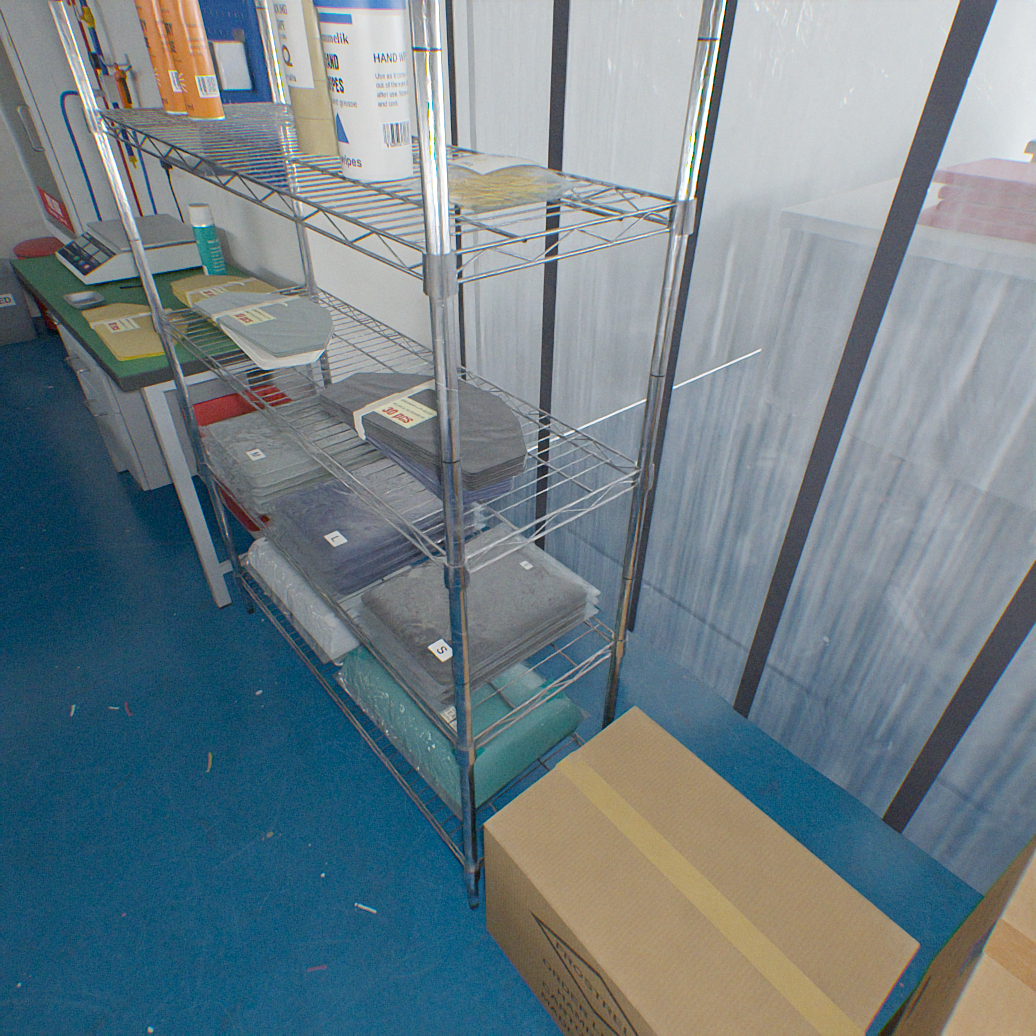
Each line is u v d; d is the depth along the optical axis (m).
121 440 2.404
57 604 2.223
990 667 1.228
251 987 1.381
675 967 1.053
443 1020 1.339
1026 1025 0.666
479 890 1.528
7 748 1.805
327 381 1.986
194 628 2.145
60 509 2.627
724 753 1.815
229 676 1.995
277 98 1.580
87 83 1.362
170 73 1.355
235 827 1.637
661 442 1.614
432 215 0.660
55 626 2.146
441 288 0.696
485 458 1.040
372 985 1.384
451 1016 1.345
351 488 1.119
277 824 1.643
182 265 2.293
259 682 1.979
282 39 1.018
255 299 1.630
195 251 2.299
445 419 0.789
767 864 1.181
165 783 1.726
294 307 1.595
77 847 1.600
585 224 0.799
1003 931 0.727
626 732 1.384
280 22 1.005
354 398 1.190
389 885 1.534
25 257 3.699
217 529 2.544
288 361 1.412
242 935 1.454
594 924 1.098
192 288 2.029
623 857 1.184
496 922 1.391
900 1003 1.382
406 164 0.961
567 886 1.143
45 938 1.452
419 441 1.077
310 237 1.979
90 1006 1.359
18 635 2.115
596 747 1.354
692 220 0.898
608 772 1.312
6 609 2.203
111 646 2.083
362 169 0.942
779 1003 1.022
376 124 0.911
